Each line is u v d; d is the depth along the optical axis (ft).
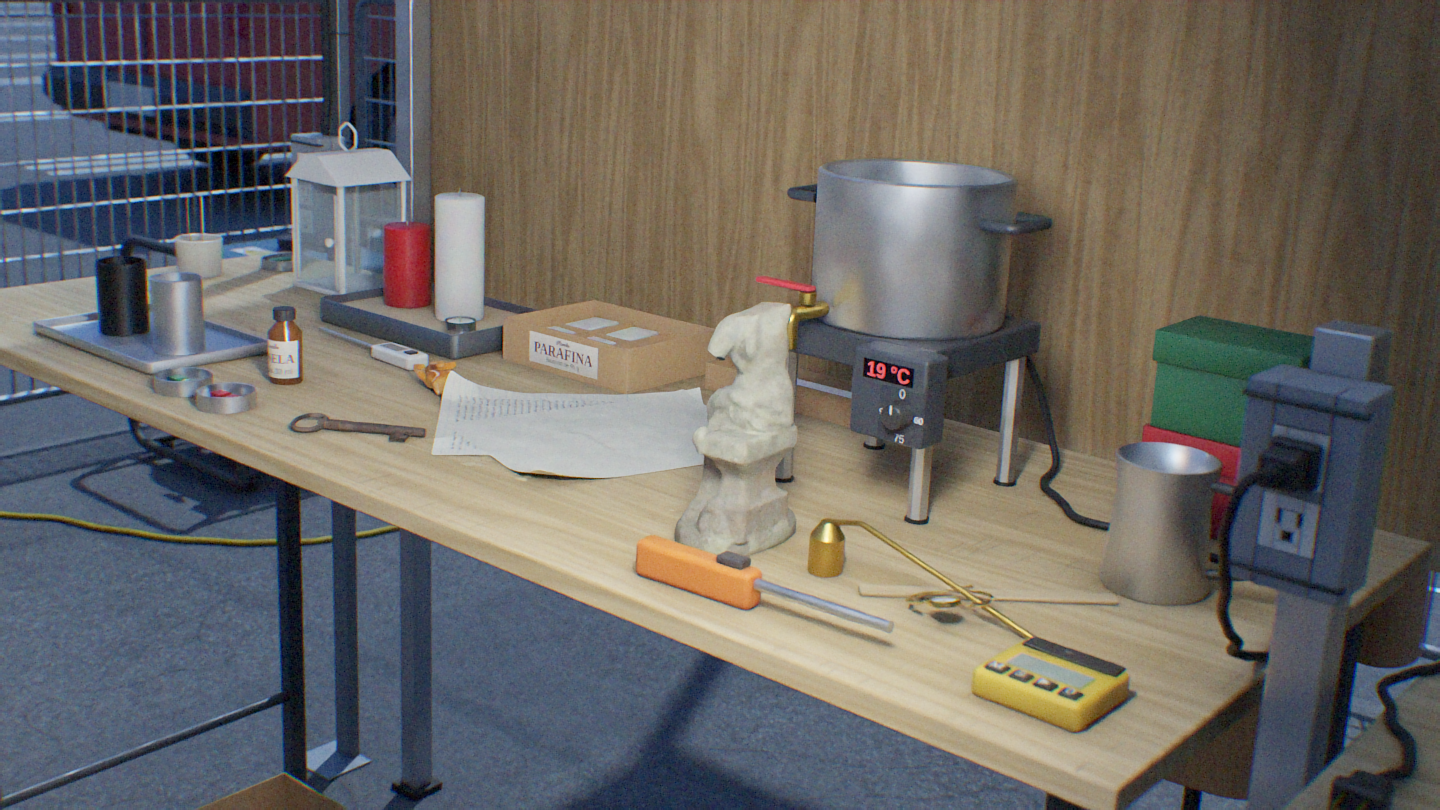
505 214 7.410
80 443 13.978
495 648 10.289
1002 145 5.637
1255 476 2.941
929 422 4.320
